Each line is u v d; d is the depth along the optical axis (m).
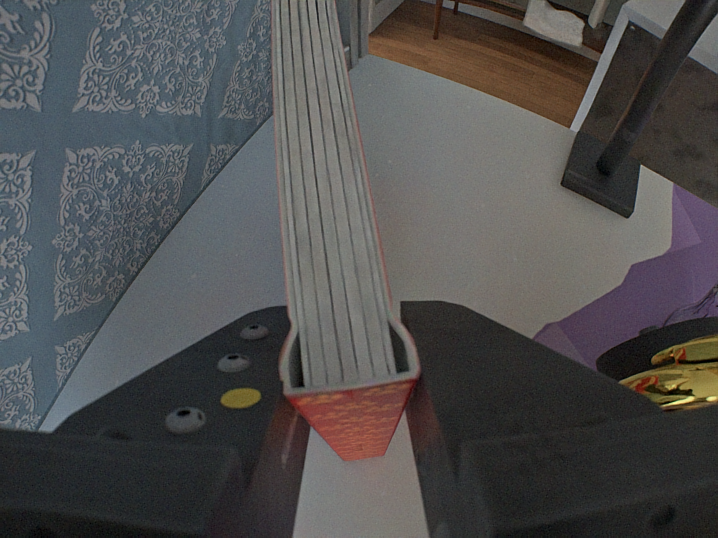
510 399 0.062
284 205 0.087
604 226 0.295
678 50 0.194
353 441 0.140
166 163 0.258
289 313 0.077
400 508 0.215
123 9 0.169
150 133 0.233
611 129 0.754
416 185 0.309
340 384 0.071
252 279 0.276
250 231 0.293
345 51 0.344
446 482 0.051
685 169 0.666
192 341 0.257
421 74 0.368
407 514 0.213
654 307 0.266
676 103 0.602
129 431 0.054
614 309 0.266
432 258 0.283
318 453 0.229
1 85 0.136
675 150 0.661
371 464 0.226
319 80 0.105
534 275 0.277
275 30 0.117
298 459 0.080
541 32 1.563
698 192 0.669
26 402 0.210
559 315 0.264
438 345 0.084
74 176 0.193
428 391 0.066
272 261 0.282
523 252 0.285
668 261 0.282
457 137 0.331
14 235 0.170
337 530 0.209
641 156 0.734
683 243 0.289
